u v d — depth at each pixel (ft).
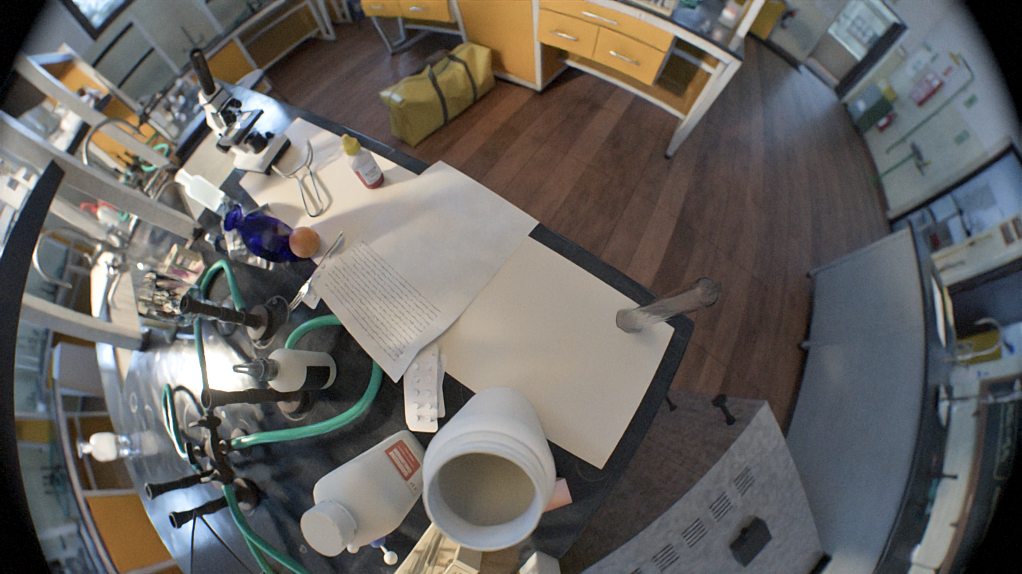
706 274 3.941
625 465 0.931
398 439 0.854
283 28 5.085
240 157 1.324
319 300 1.143
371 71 5.735
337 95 5.481
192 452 0.668
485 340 1.085
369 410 1.004
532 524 0.374
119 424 0.809
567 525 0.860
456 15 3.836
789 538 1.086
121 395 0.893
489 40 4.230
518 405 0.693
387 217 1.255
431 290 1.145
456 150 4.678
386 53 6.026
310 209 1.291
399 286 1.147
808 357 3.113
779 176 4.691
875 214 4.597
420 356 1.007
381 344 1.048
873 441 1.268
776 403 3.241
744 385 3.383
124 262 0.995
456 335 1.092
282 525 0.806
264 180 1.385
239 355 1.057
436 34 6.263
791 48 7.337
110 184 0.525
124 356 1.133
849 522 0.980
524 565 0.800
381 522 0.508
